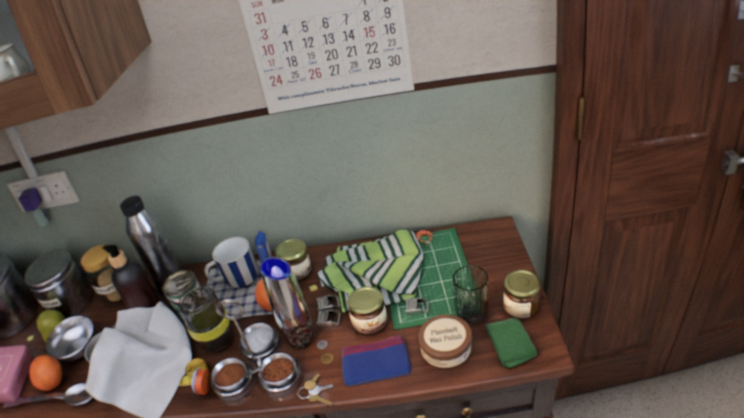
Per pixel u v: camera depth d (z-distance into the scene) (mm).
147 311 1100
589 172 1148
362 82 1034
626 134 1102
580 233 1255
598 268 1348
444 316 963
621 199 1201
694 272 1377
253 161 1127
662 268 1358
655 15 936
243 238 1159
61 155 1083
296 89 1034
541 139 1135
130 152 1093
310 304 1097
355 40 981
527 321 972
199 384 913
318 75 1019
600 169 1145
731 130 1098
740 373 1616
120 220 1199
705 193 1206
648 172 1158
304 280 1160
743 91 1037
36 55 662
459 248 1165
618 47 972
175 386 958
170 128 1066
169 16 928
